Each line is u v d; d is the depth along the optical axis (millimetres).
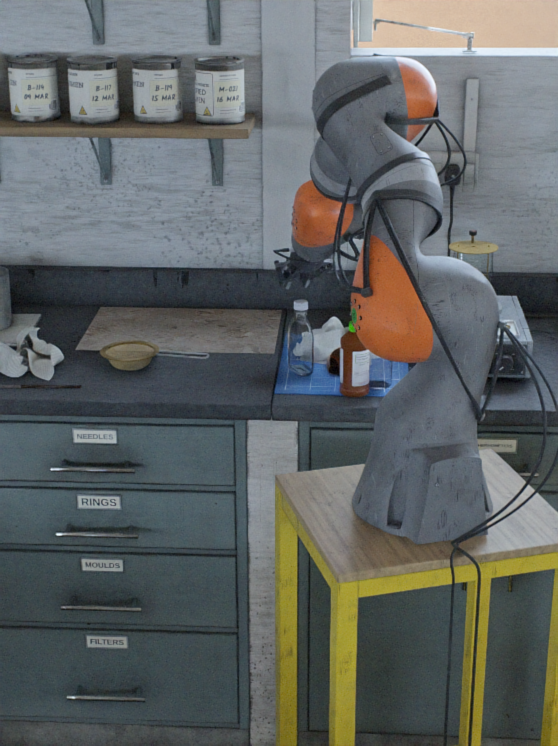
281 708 2521
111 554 2727
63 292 3127
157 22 2912
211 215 3066
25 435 2637
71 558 2735
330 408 2545
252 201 3048
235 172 3025
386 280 2058
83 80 2804
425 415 2119
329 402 2560
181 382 2663
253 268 3107
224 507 2669
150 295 3116
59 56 2954
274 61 2919
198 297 3110
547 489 2613
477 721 2664
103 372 2717
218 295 3105
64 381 2670
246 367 2741
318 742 2875
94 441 2630
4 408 2590
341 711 2134
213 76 2786
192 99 2970
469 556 2082
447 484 2094
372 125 2189
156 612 2770
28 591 2771
